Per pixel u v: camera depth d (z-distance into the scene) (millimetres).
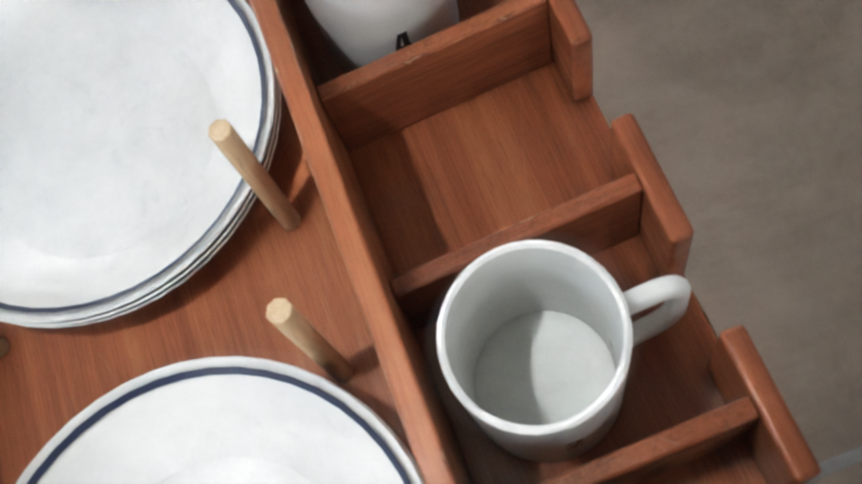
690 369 482
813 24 2012
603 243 499
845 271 1839
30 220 560
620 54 2067
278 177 558
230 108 554
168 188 552
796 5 2033
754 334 1829
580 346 489
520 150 537
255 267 542
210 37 569
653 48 2058
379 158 550
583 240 484
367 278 419
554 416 480
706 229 1911
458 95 543
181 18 578
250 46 549
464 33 497
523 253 425
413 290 459
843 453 1737
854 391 1767
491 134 543
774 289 1850
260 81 540
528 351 493
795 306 1833
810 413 1768
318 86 503
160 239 535
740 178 1933
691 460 462
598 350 487
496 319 487
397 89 515
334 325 522
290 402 475
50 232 555
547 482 418
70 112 580
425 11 507
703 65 2026
